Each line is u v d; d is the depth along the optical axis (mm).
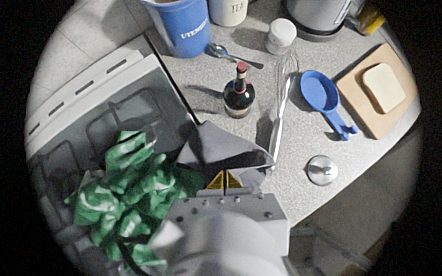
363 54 412
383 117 366
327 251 1148
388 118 366
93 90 413
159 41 427
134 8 361
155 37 429
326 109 377
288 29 356
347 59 409
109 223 330
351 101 374
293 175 366
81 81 412
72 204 332
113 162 306
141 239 136
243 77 253
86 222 330
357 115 375
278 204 148
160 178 331
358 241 1150
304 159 371
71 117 395
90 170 347
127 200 314
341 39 419
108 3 314
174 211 149
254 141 380
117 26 376
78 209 300
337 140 376
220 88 402
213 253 79
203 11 314
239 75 247
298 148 375
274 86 400
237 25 430
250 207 148
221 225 99
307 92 391
